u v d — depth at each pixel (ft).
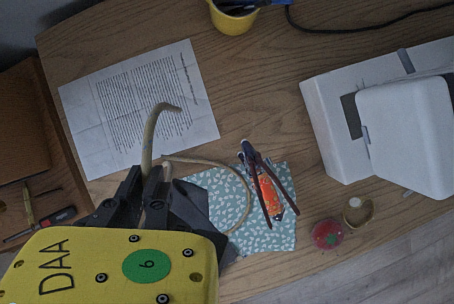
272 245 1.703
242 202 1.651
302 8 1.491
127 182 0.594
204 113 1.564
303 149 1.621
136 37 1.480
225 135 1.590
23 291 0.311
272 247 1.705
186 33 1.490
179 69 1.519
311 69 1.550
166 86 1.531
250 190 1.641
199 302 0.335
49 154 1.849
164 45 1.496
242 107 1.569
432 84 0.644
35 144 1.680
